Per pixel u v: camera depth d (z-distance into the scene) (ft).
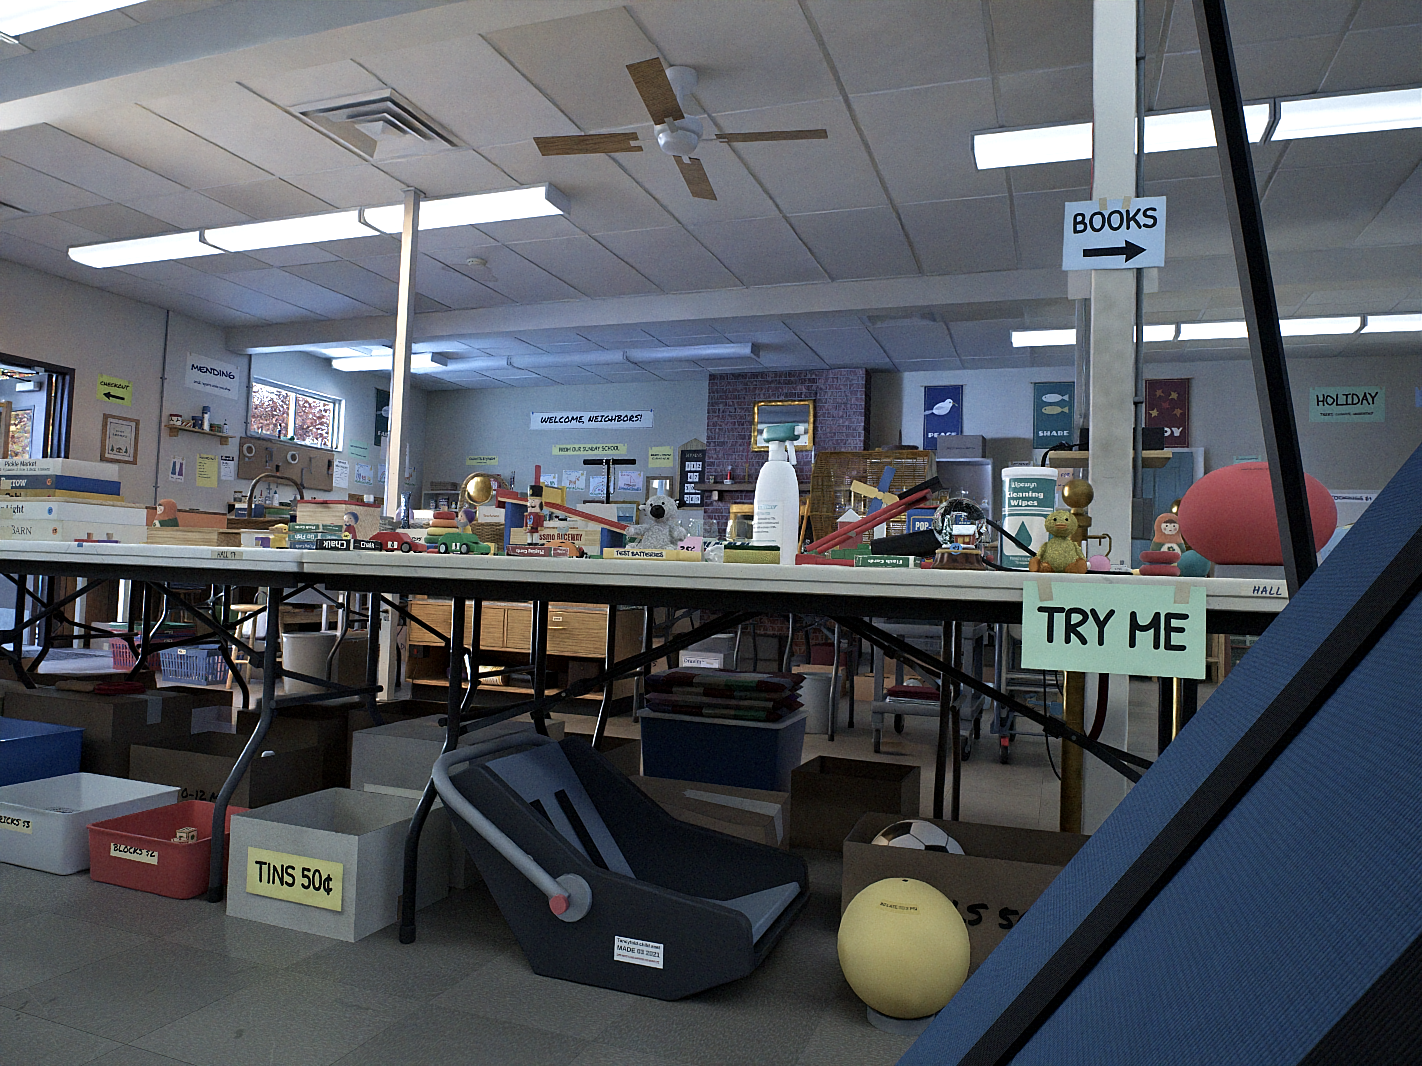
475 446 35.631
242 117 14.310
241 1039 4.615
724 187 16.391
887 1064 4.631
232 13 11.297
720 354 27.597
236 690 16.948
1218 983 0.451
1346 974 0.357
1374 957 0.348
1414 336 23.759
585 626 15.576
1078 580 4.449
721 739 8.668
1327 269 18.116
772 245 19.186
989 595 4.594
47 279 22.619
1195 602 4.268
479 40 12.017
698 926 5.194
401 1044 4.645
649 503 6.112
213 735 9.264
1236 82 1.062
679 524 32.648
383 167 16.012
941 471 29.707
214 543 6.533
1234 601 4.230
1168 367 27.670
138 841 6.594
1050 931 0.815
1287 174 14.921
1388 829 0.408
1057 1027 0.616
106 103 12.639
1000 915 5.895
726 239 18.933
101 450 24.004
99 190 17.345
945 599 4.675
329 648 17.055
